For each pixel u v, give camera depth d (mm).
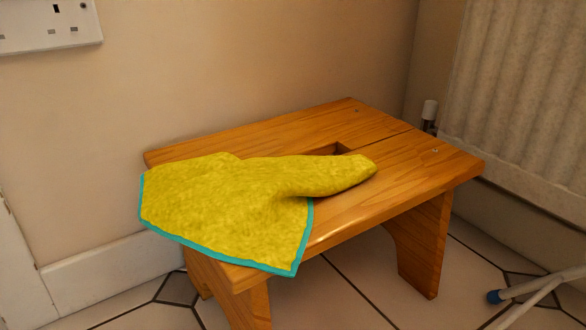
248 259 354
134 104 526
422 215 574
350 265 682
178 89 550
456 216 796
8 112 451
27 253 519
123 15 473
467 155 522
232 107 611
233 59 577
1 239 493
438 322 586
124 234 602
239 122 630
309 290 635
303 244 374
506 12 533
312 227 398
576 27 471
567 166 529
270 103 648
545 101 523
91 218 561
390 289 638
